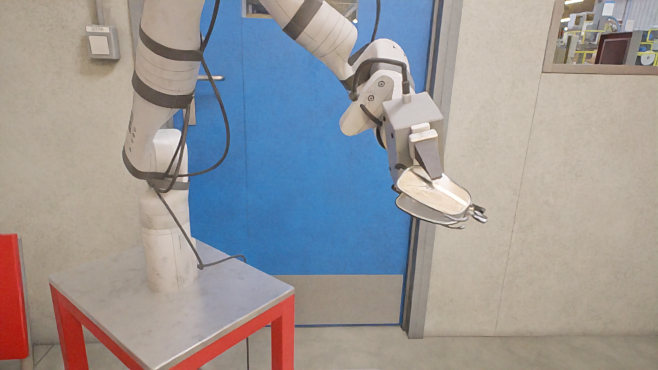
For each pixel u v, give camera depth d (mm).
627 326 1802
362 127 517
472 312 1732
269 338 1713
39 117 1388
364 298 1758
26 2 1285
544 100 1481
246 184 1576
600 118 1515
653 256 1705
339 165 1577
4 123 1387
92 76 1360
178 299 828
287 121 1514
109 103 1388
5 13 1291
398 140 444
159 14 546
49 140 1412
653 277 1735
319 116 1516
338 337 1733
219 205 1593
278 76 1464
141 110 672
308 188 1596
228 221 1615
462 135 1500
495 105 1475
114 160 1446
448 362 1614
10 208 1474
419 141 427
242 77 1457
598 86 1479
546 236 1647
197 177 1555
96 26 1272
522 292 1718
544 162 1552
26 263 1539
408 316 1734
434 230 1594
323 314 1769
